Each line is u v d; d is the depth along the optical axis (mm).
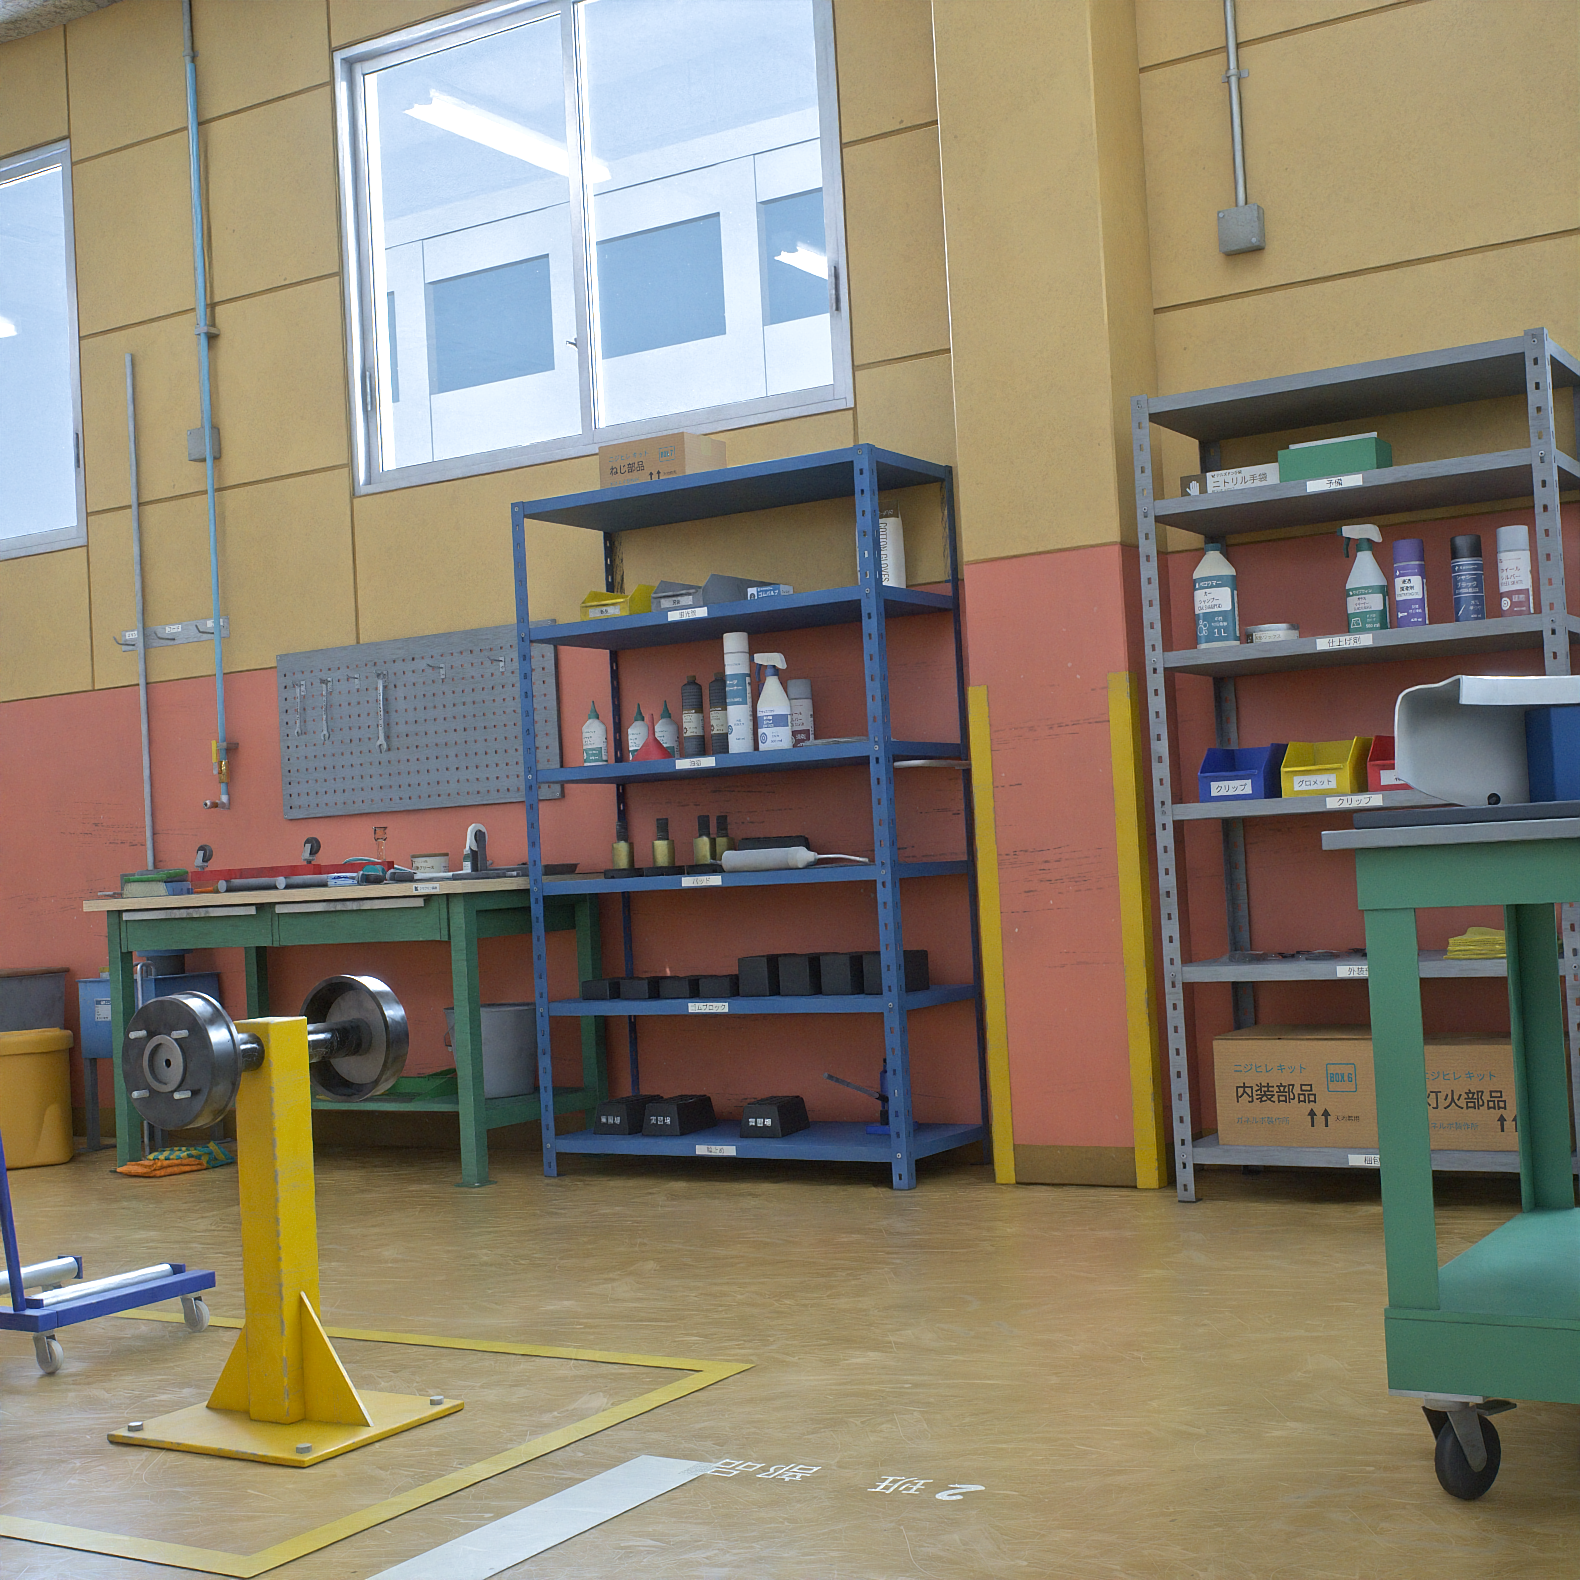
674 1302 4006
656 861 5843
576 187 6293
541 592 6332
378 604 6663
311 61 6808
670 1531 2622
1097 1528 2545
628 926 6151
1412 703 2707
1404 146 5015
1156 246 5334
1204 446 5249
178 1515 2802
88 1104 6925
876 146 5746
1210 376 5261
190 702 7087
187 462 7097
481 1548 2590
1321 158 5117
